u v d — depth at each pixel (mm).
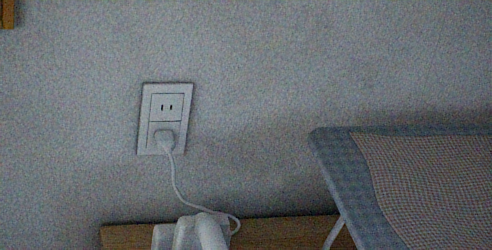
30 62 1319
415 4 1412
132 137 1428
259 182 1535
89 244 1525
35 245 1501
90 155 1429
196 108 1426
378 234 1240
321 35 1404
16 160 1404
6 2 1246
